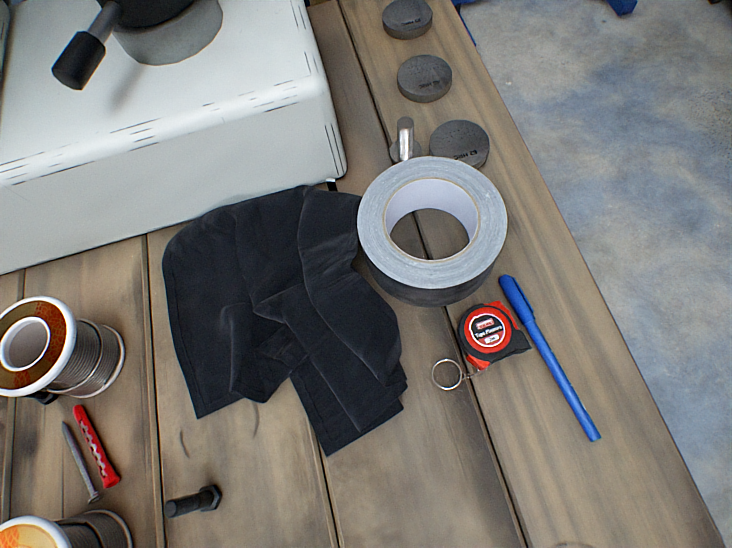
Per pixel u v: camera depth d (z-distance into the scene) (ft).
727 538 3.252
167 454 1.150
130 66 1.127
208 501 1.041
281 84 1.046
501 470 1.076
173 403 1.202
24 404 1.244
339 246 1.224
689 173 4.470
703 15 5.279
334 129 1.201
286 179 1.335
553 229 1.286
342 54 1.650
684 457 3.494
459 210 1.275
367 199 1.193
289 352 1.117
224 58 1.100
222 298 1.303
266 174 1.288
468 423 1.105
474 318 1.136
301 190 1.357
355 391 1.115
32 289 1.391
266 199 1.329
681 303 3.971
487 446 1.076
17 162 1.042
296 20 1.129
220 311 1.286
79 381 1.144
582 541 0.982
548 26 5.457
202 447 1.148
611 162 4.612
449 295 1.141
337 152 1.288
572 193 4.518
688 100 4.818
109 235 1.356
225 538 1.059
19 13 1.272
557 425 1.082
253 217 1.301
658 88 4.921
